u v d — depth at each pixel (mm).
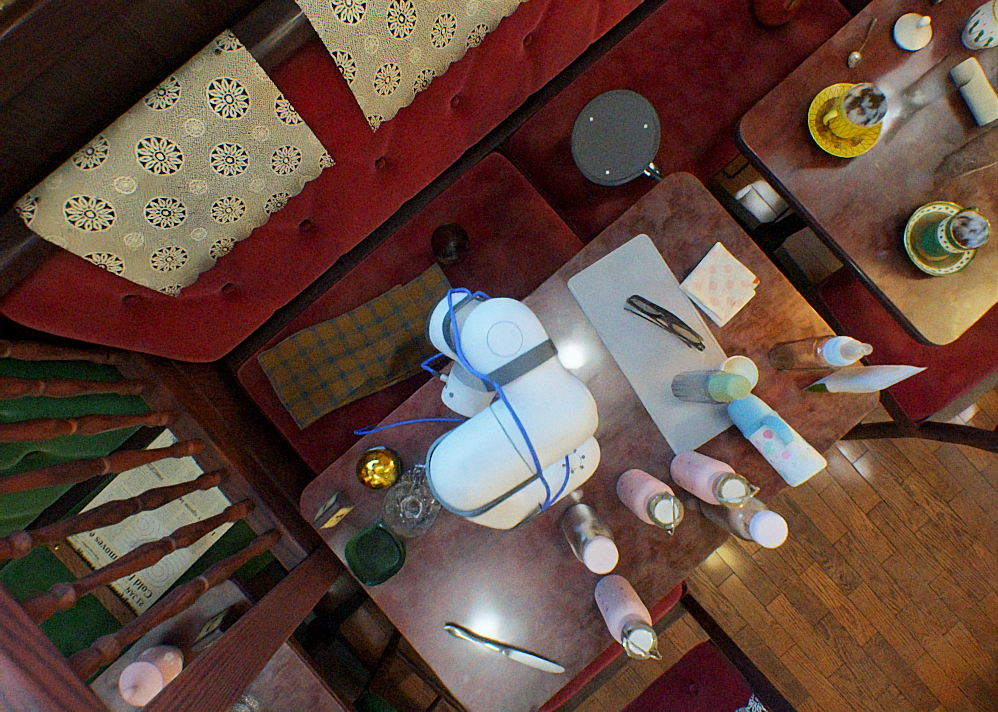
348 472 864
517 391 406
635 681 1475
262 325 1157
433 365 1091
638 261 882
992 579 1495
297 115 684
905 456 1510
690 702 911
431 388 871
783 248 1470
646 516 741
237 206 731
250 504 872
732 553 1494
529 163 1147
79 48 531
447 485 409
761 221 1539
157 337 849
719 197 1493
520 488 427
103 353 838
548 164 1119
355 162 846
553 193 1150
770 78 1125
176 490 744
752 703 824
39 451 897
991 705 1479
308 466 1136
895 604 1490
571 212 1146
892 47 904
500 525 529
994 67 903
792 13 1071
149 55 588
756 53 1129
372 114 770
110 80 580
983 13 854
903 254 887
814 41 1130
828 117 842
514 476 410
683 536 862
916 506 1503
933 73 902
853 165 894
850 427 873
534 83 1036
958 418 1516
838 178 892
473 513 416
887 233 888
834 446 1510
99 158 592
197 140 625
